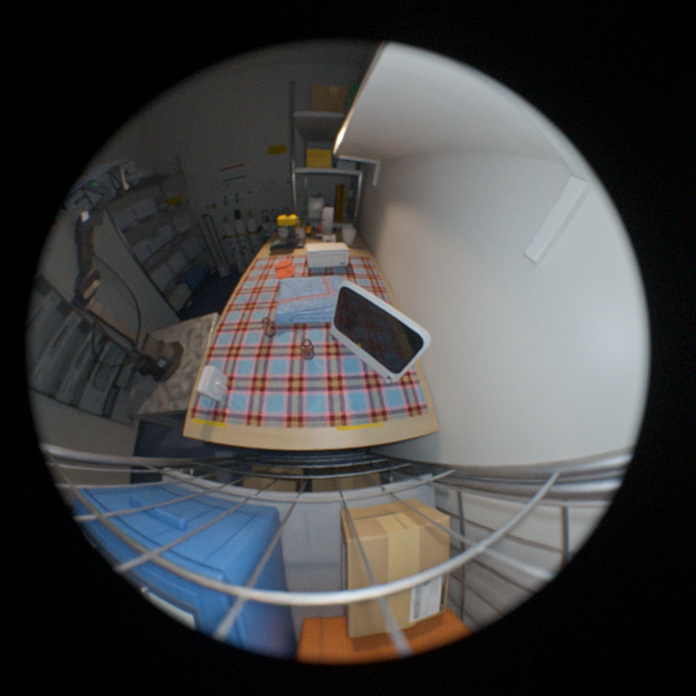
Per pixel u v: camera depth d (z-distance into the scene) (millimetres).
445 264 313
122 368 764
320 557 163
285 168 1119
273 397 358
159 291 1039
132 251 616
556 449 79
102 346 585
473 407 250
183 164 691
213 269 1938
